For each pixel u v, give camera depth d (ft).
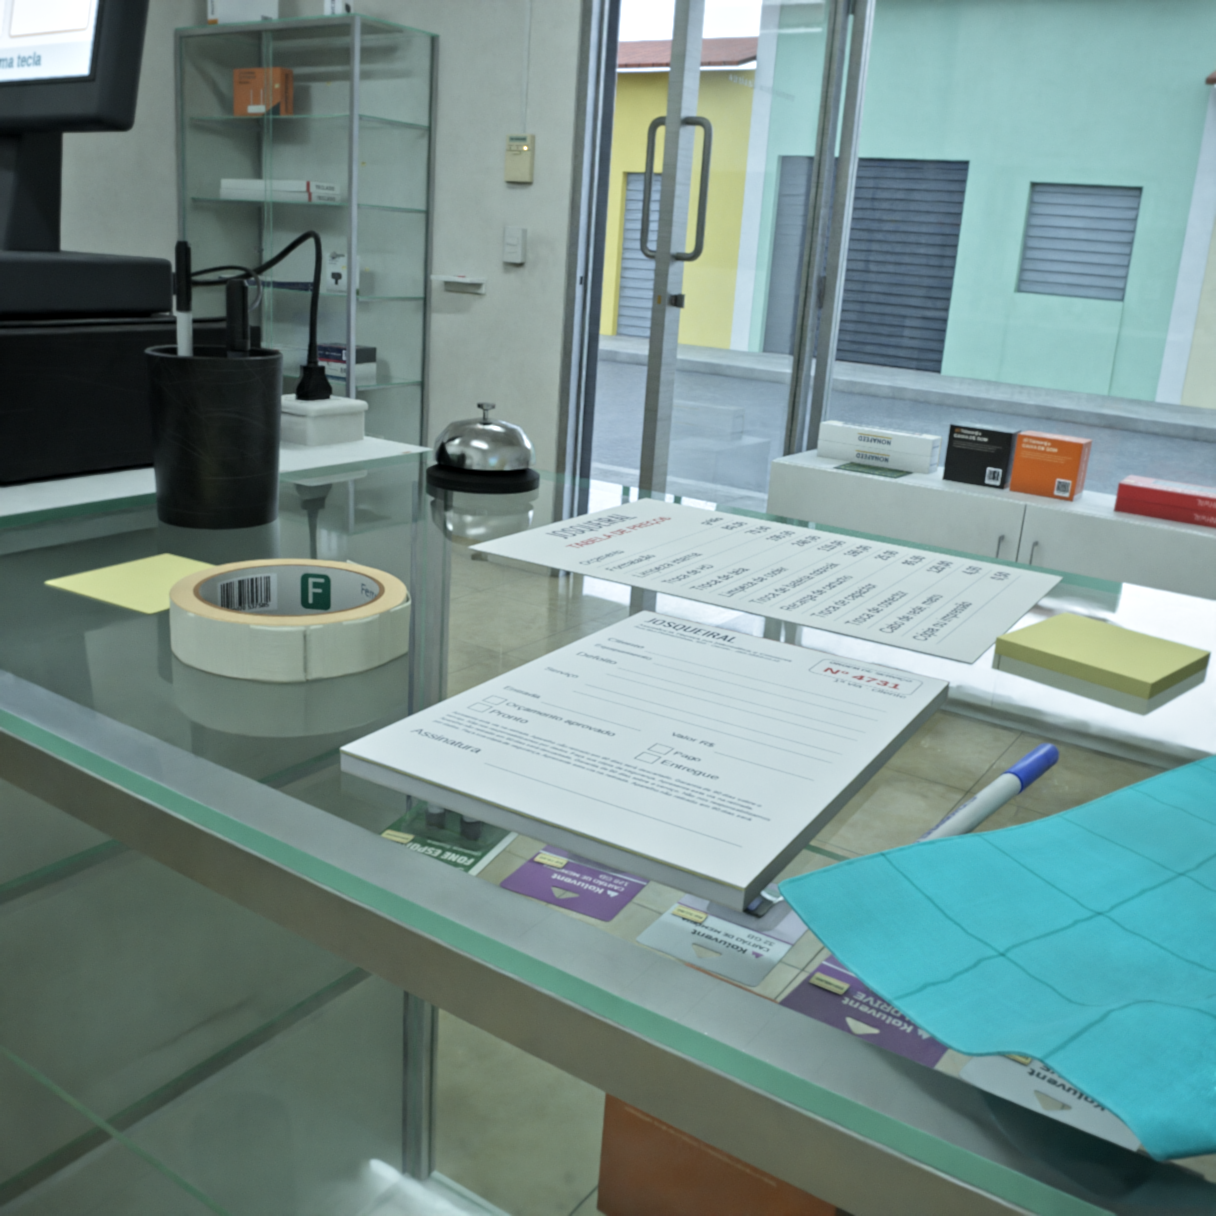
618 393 35.840
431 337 14.083
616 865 1.140
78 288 2.849
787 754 1.365
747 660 1.674
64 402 2.588
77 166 13.039
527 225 12.998
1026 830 1.257
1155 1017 0.875
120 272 2.934
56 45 2.669
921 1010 0.942
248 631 1.527
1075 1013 0.939
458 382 13.996
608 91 12.943
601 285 13.512
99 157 13.234
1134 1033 0.859
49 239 3.043
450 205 13.525
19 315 2.754
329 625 1.551
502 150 12.975
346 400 3.369
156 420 2.255
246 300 2.251
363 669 1.599
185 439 2.233
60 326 2.646
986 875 1.138
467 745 1.329
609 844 1.138
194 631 1.556
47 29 2.687
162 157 13.902
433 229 13.732
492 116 12.954
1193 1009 0.877
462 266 13.610
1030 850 1.212
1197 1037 0.848
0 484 2.551
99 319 2.905
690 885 1.101
